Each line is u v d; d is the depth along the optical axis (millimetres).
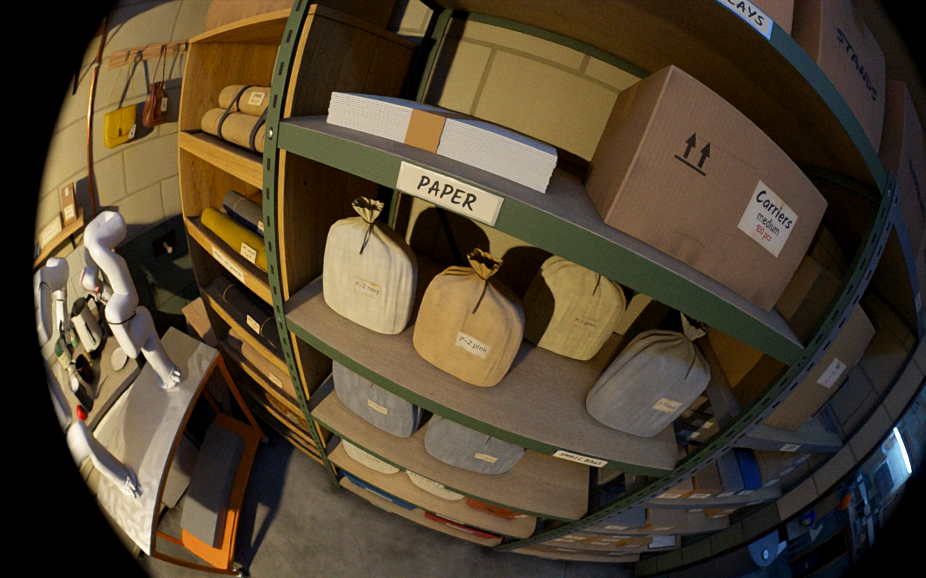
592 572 1034
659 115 271
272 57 656
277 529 742
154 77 335
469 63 621
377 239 471
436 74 648
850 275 220
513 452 653
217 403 1107
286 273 513
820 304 320
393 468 908
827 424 441
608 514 603
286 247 488
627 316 834
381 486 882
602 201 380
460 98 668
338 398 771
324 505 1012
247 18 269
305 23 281
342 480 1114
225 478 648
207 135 515
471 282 463
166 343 567
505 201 296
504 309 458
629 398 487
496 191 295
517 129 677
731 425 395
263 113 458
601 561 1037
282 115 330
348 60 415
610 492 789
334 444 948
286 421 1009
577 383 623
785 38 130
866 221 258
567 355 689
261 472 963
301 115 383
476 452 663
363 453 856
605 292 608
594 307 616
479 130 343
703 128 263
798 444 365
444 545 1072
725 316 291
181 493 468
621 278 303
